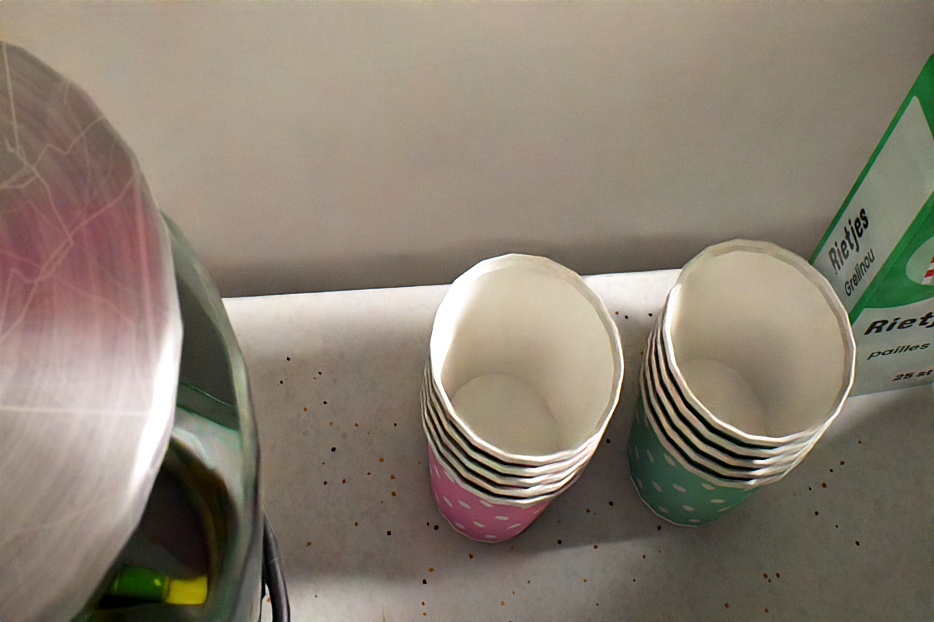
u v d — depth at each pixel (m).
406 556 0.608
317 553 0.609
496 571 0.605
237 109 0.579
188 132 0.590
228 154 0.605
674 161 0.632
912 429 0.634
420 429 0.637
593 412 0.539
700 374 0.600
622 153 0.623
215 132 0.591
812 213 0.678
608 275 0.675
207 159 0.607
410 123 0.594
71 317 0.277
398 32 0.545
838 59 0.577
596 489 0.622
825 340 0.542
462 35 0.548
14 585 0.252
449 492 0.577
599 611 0.595
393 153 0.612
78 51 0.542
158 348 0.275
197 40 0.541
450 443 0.529
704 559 0.606
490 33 0.549
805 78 0.586
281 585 0.463
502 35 0.550
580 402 0.561
